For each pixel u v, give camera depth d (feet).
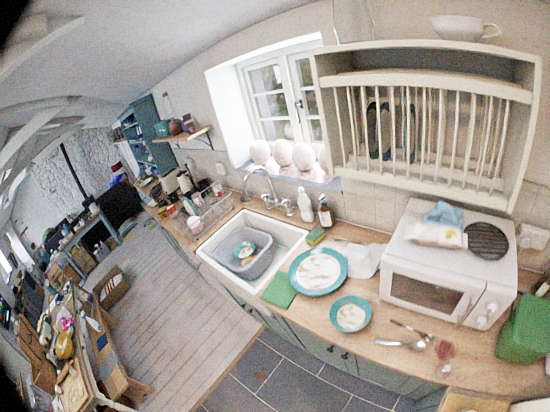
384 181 2.256
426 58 1.938
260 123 5.214
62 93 2.824
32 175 7.066
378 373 2.908
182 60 3.727
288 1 2.058
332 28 2.215
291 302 2.971
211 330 5.595
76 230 7.236
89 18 0.960
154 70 3.942
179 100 4.881
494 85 1.179
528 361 1.407
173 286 7.074
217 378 4.374
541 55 1.150
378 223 3.750
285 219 4.488
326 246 3.748
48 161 8.595
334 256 3.446
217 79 4.118
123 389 2.578
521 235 2.251
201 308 6.253
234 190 5.803
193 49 3.269
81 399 1.220
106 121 10.636
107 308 5.938
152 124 5.994
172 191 6.467
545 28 0.926
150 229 10.466
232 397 3.956
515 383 1.379
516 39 1.235
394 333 2.391
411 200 2.949
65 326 2.563
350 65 2.344
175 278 7.396
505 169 1.889
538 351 1.236
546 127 1.538
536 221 2.121
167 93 5.034
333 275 3.199
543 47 1.080
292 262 3.432
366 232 3.862
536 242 2.142
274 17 2.416
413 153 2.402
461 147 2.320
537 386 1.185
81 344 2.681
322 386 4.167
